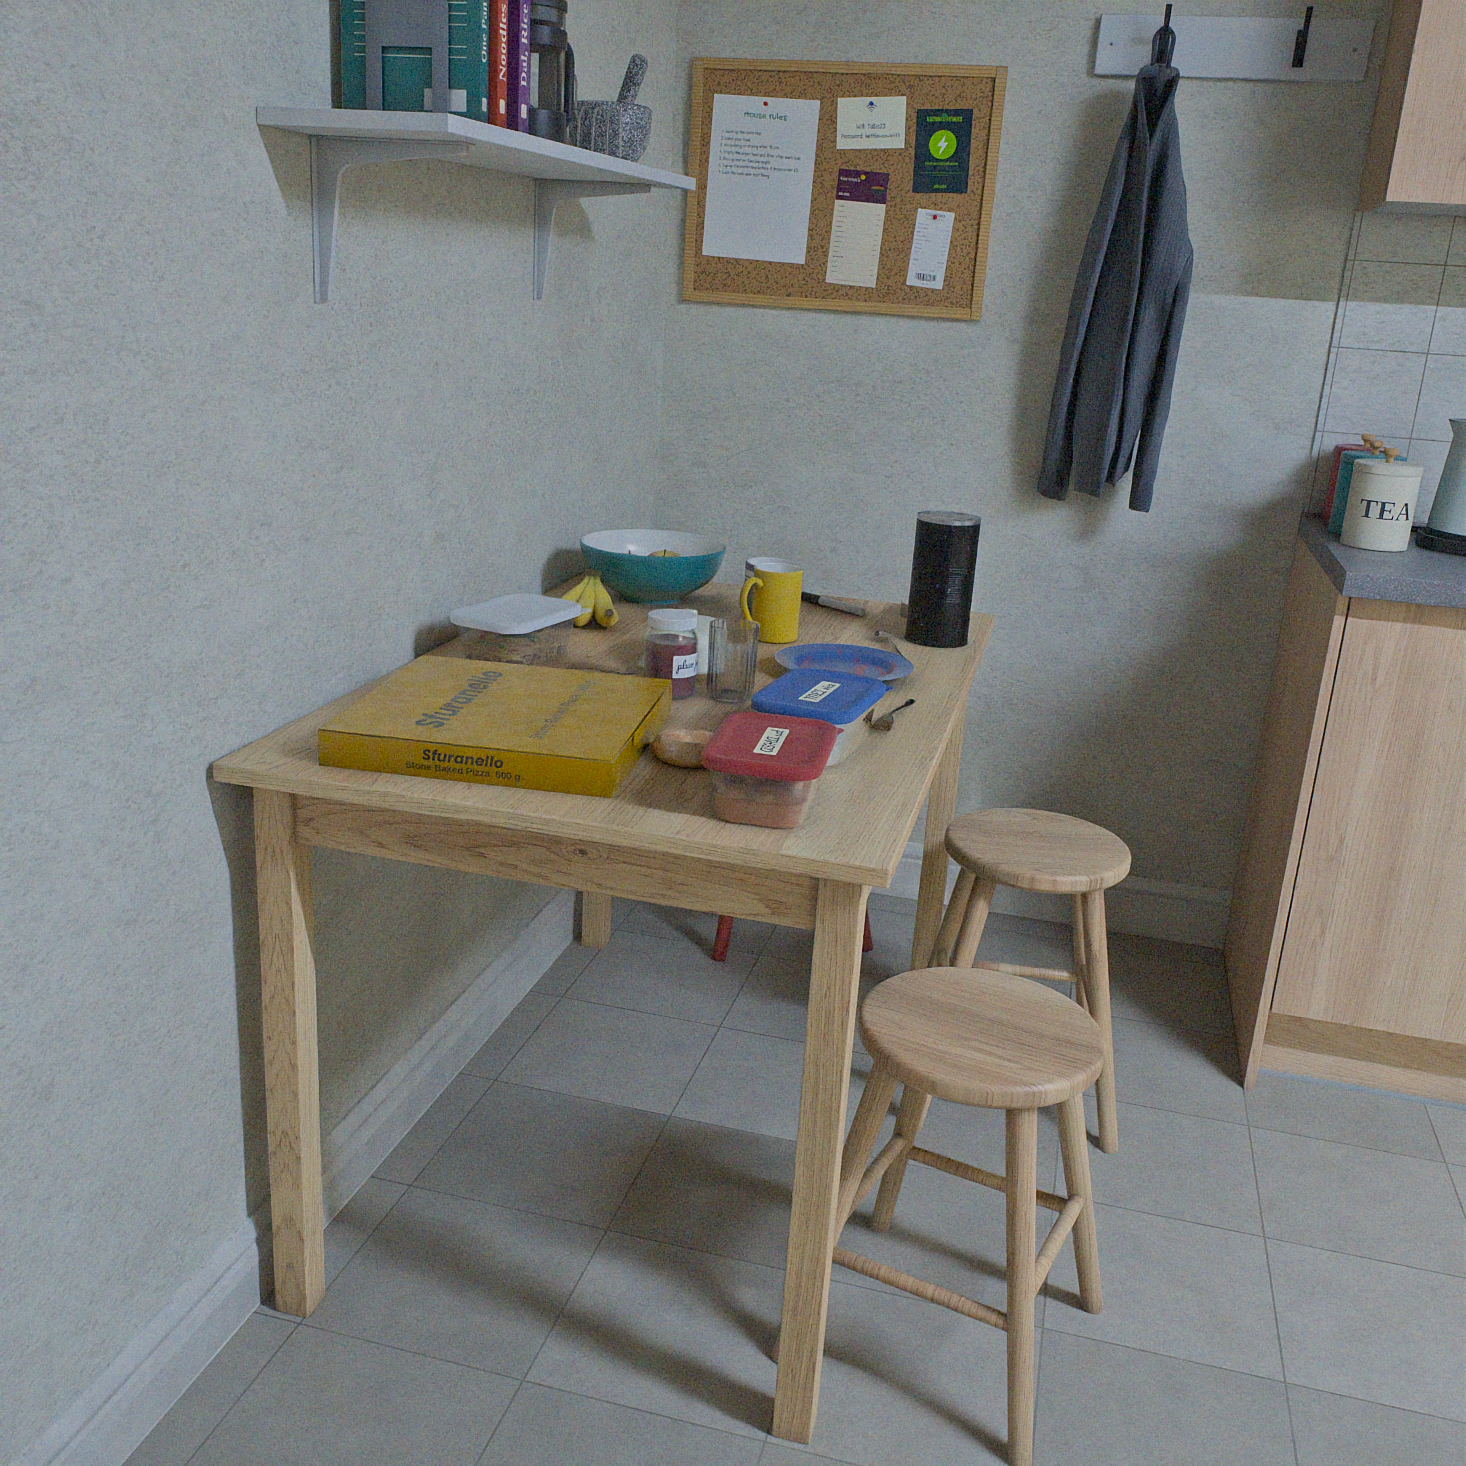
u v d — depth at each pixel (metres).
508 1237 1.979
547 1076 2.373
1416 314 2.582
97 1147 1.483
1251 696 2.848
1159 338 2.594
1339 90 2.521
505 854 1.552
